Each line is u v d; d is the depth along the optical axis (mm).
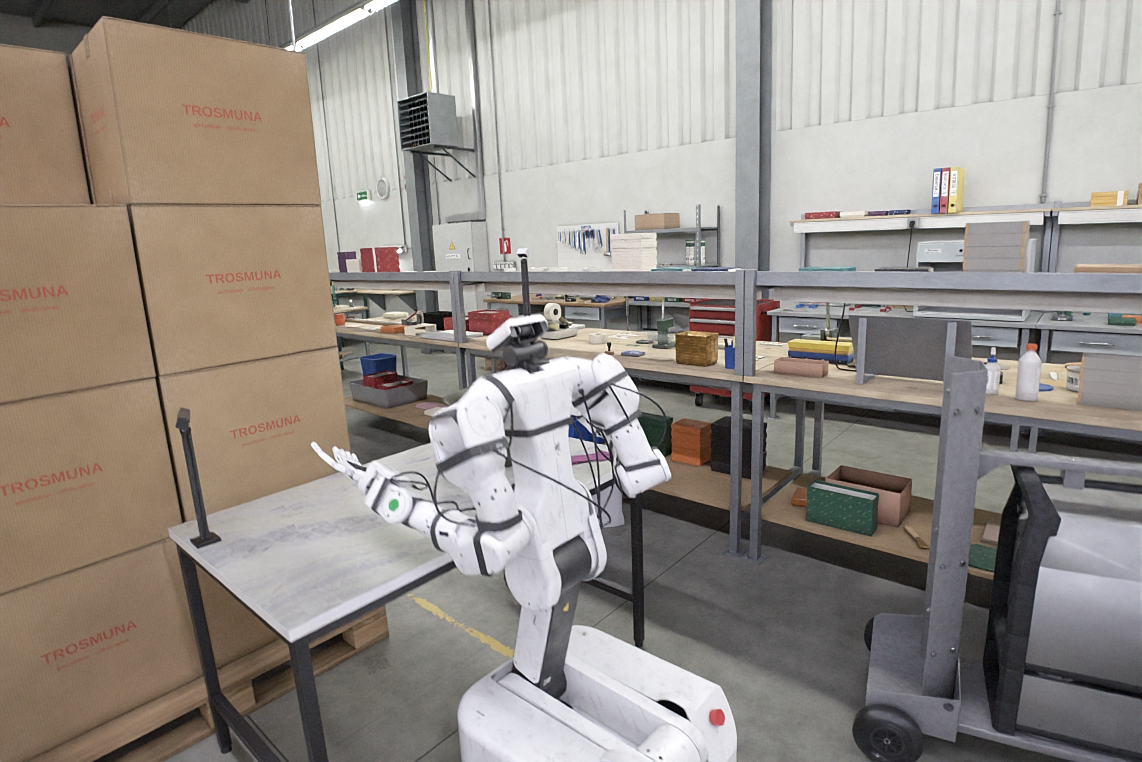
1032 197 4289
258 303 2062
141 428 1833
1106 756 1561
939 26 4470
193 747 1910
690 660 2242
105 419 1759
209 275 1937
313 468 2262
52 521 1684
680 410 5508
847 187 5094
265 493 2137
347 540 1630
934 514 1906
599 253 6894
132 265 1775
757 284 2656
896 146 4798
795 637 2339
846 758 1776
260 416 2099
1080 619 1528
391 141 9124
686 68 5873
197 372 1936
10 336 1578
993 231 2132
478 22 7488
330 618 1314
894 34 4659
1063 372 2545
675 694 1527
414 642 2413
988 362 2264
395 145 8965
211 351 1964
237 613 2101
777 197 5495
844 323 4783
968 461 1641
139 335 1806
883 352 2526
